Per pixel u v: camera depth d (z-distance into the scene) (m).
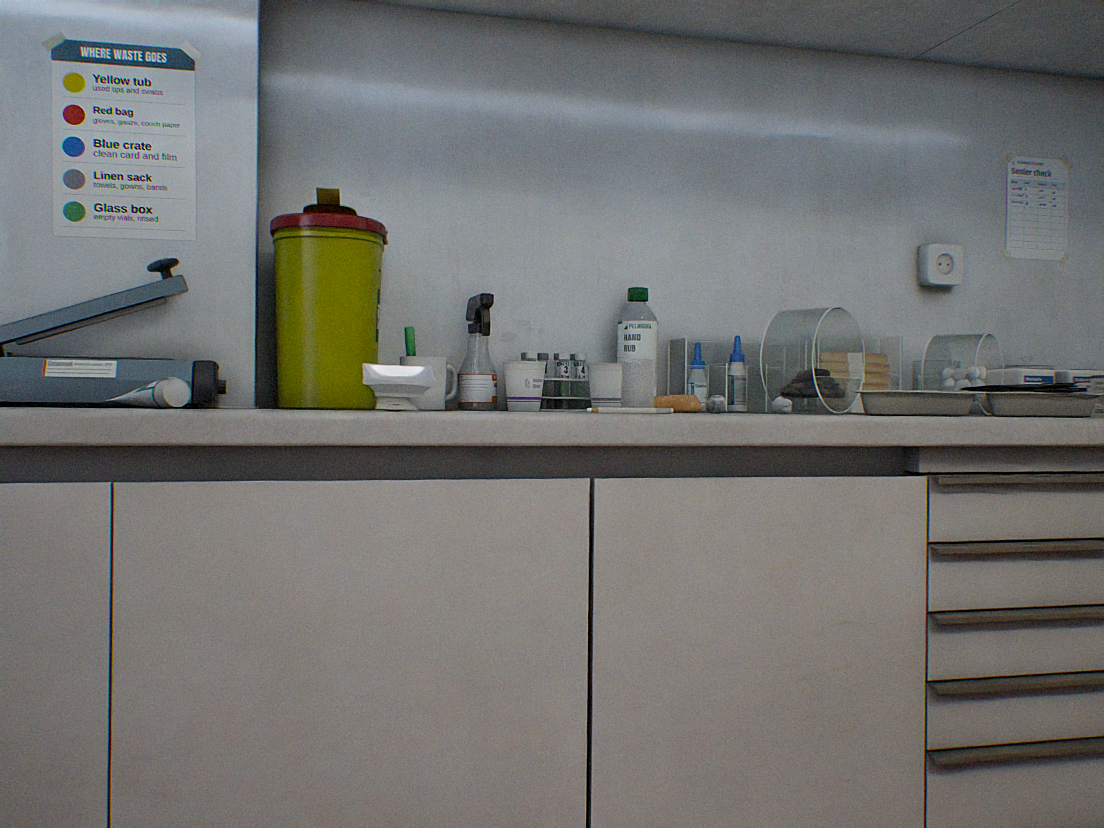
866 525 1.429
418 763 1.275
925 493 1.452
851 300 2.075
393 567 1.266
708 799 1.372
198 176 1.606
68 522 1.174
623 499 1.340
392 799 1.267
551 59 1.917
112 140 1.574
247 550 1.223
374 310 1.647
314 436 1.213
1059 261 2.197
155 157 1.590
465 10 1.865
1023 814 1.494
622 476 1.386
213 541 1.214
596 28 1.938
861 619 1.427
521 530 1.306
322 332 1.587
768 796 1.394
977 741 1.475
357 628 1.256
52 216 1.554
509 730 1.304
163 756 1.201
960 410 1.574
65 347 1.560
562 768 1.321
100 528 1.183
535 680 1.312
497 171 1.892
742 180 2.014
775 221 2.032
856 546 1.425
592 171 1.938
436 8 1.857
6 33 1.538
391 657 1.266
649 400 1.571
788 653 1.400
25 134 1.545
